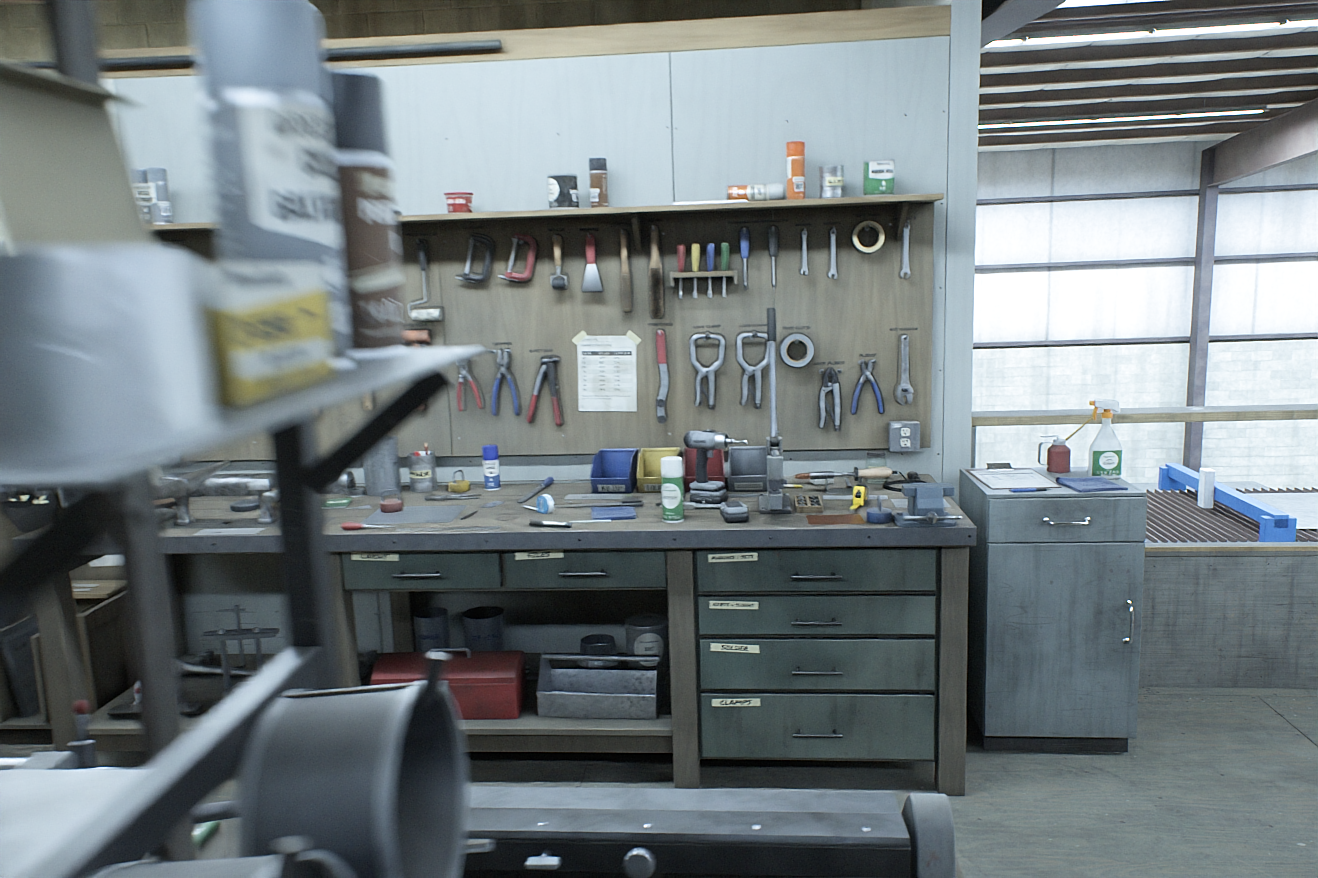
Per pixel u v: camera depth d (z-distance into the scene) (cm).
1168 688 393.7
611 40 359.5
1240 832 297.1
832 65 354.6
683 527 310.6
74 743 137.0
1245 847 289.8
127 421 32.4
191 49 372.7
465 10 622.1
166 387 33.7
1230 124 1702.9
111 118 51.5
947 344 367.7
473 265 374.1
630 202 368.6
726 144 362.2
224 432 35.8
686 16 611.6
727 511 312.6
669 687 358.1
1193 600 387.6
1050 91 1446.6
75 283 30.8
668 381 375.4
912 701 316.8
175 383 34.2
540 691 341.8
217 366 42.2
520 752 358.8
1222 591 386.1
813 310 366.3
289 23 54.0
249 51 53.2
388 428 69.0
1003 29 402.5
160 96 376.7
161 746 76.2
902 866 125.3
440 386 68.2
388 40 366.1
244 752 61.6
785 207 354.1
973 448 383.3
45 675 340.4
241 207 54.6
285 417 40.3
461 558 321.5
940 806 129.8
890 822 129.1
